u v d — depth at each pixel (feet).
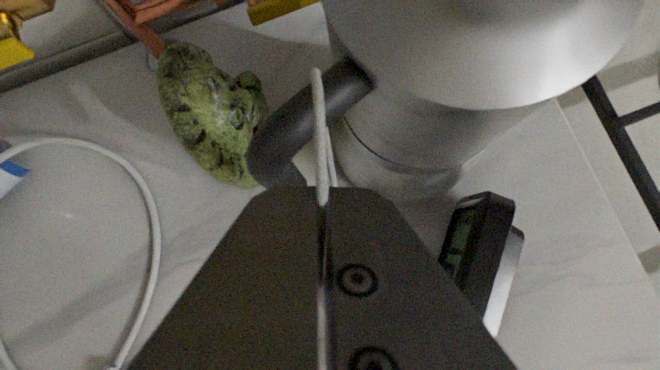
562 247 0.955
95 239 1.013
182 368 0.234
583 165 0.985
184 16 1.142
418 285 0.285
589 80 1.068
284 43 1.077
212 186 1.021
